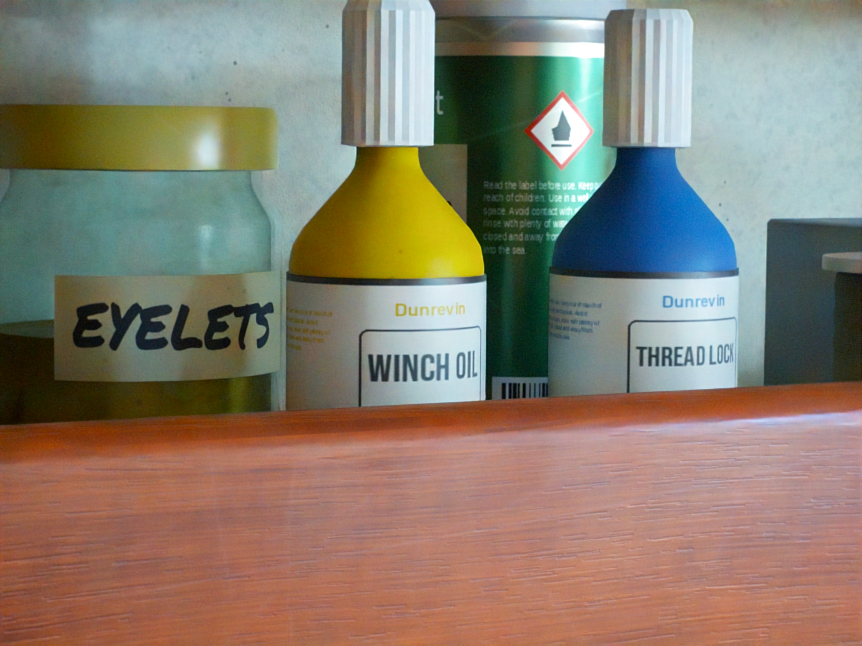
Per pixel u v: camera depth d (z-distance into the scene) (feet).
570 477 1.342
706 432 1.384
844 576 1.439
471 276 1.521
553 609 1.343
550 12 1.799
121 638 1.221
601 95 1.822
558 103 1.803
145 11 2.141
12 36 2.069
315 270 1.510
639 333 1.590
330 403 1.507
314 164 2.255
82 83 2.110
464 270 1.518
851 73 2.610
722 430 1.390
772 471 1.408
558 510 1.340
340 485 1.274
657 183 1.617
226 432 1.248
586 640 1.355
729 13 2.514
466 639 1.318
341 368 1.502
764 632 1.414
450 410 1.318
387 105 1.518
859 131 2.623
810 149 2.588
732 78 2.523
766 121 2.552
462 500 1.310
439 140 1.824
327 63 2.256
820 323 2.133
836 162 2.609
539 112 1.800
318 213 1.539
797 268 2.162
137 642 1.225
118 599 1.218
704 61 2.501
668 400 1.384
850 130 2.616
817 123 2.590
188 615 1.238
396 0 1.515
